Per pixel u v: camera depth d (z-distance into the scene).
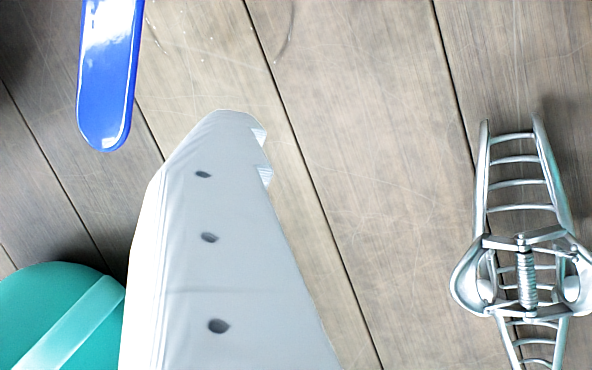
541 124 0.146
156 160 0.211
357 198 0.193
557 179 0.146
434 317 0.207
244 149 0.063
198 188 0.053
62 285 0.223
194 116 0.197
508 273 0.189
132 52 0.133
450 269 0.195
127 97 0.138
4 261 0.268
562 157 0.165
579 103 0.156
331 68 0.173
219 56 0.183
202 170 0.056
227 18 0.176
